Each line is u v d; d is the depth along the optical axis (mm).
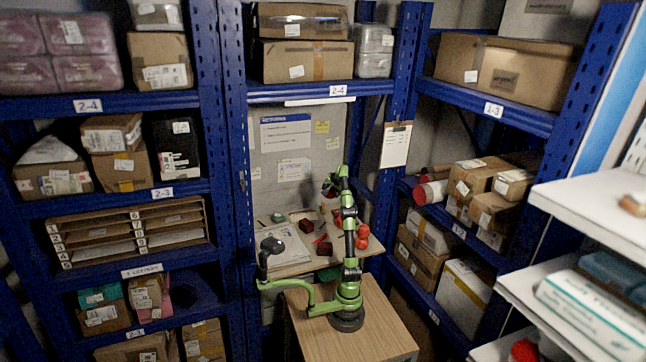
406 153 1659
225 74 1203
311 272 1870
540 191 841
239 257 1588
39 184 1151
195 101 1209
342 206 1457
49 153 1158
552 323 861
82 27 1026
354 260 1425
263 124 1835
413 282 1873
